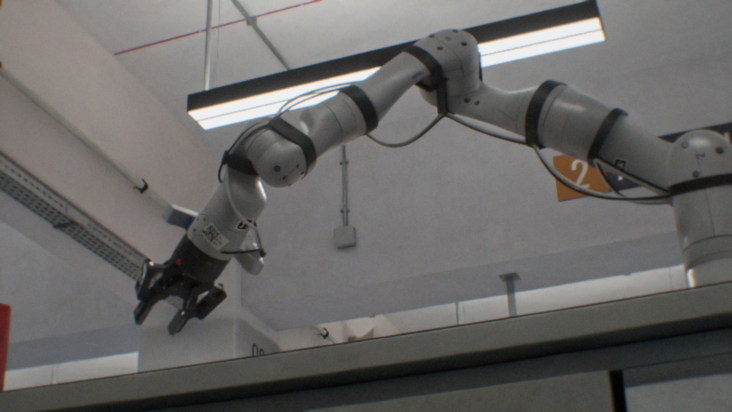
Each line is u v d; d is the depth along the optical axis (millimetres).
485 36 3406
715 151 1369
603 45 4599
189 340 4975
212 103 3698
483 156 4883
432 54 1578
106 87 4485
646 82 4737
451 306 7337
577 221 4589
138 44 4507
